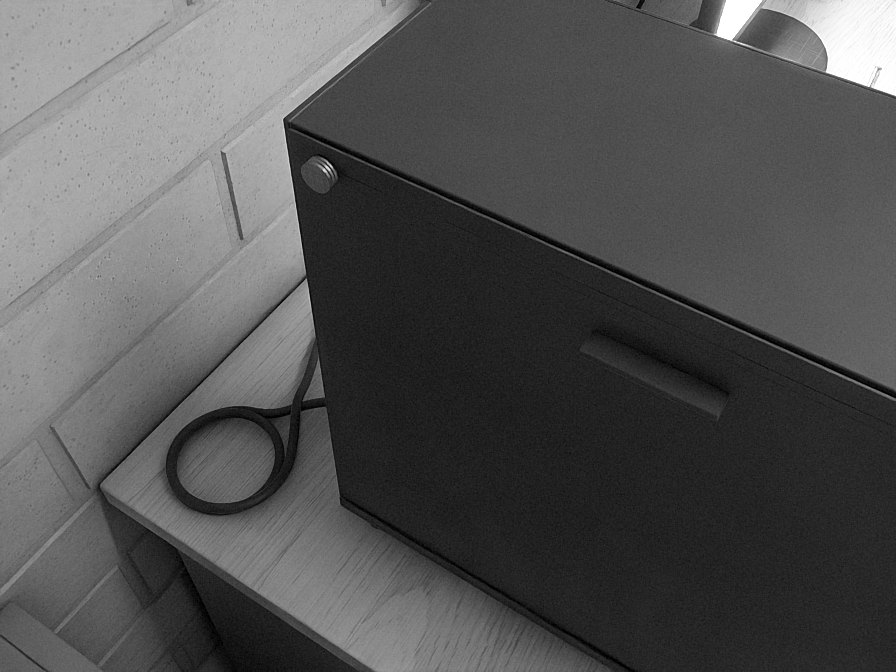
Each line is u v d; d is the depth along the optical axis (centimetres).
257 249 74.2
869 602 39.1
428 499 57.2
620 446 41.5
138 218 60.4
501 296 38.9
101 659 82.2
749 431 35.9
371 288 44.2
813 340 32.1
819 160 38.3
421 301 42.6
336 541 65.9
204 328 72.6
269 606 64.2
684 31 44.2
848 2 113.0
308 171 39.3
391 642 61.3
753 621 45.4
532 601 59.0
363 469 59.7
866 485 34.3
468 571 61.5
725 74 42.1
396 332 45.7
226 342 76.4
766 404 34.3
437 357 45.1
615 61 42.6
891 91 101.4
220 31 59.0
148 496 67.9
